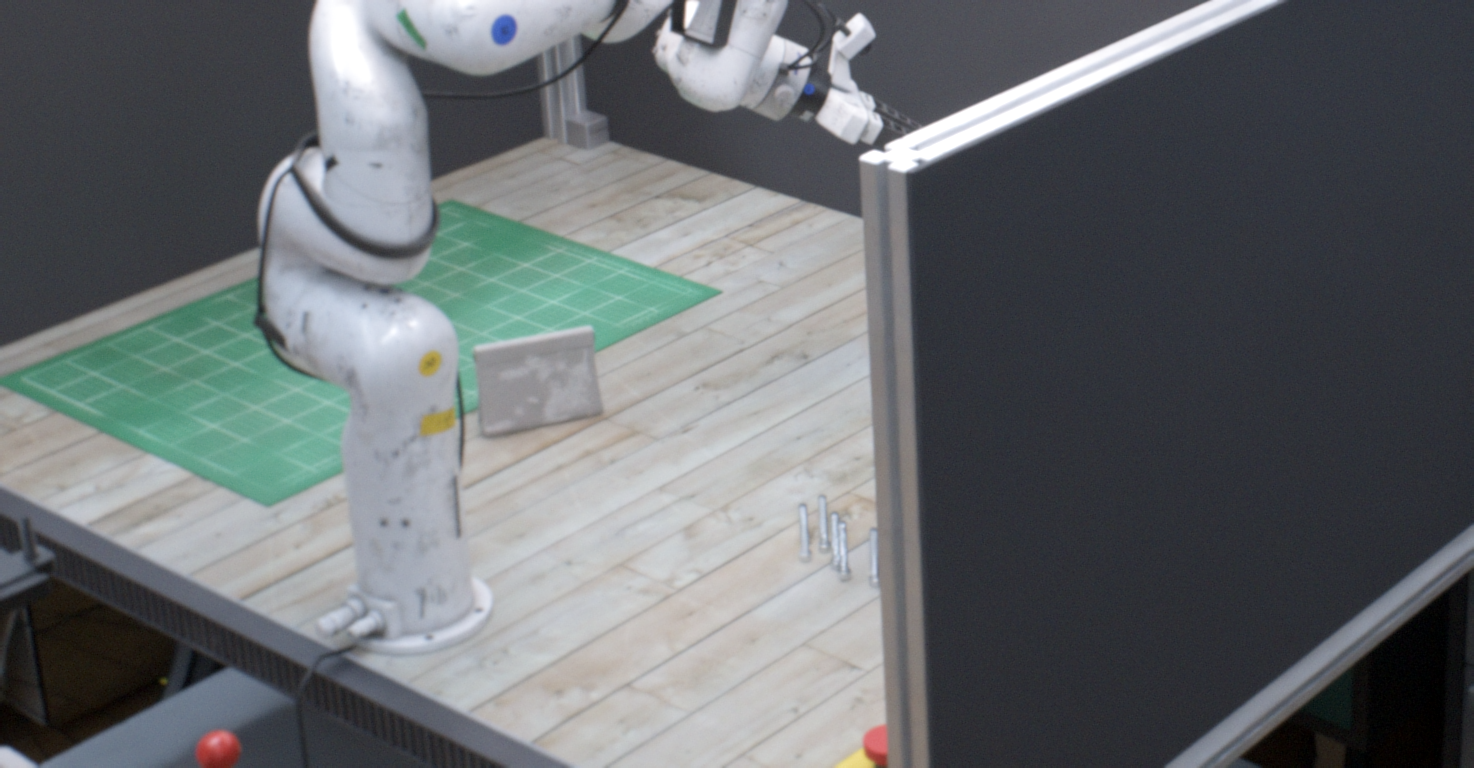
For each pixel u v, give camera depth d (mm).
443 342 2298
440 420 2323
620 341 2937
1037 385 1943
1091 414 2007
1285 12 2104
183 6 3017
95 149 2966
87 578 2536
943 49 3084
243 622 2415
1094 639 2075
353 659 2360
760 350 2916
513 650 2366
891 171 1788
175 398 2808
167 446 2711
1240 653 2261
